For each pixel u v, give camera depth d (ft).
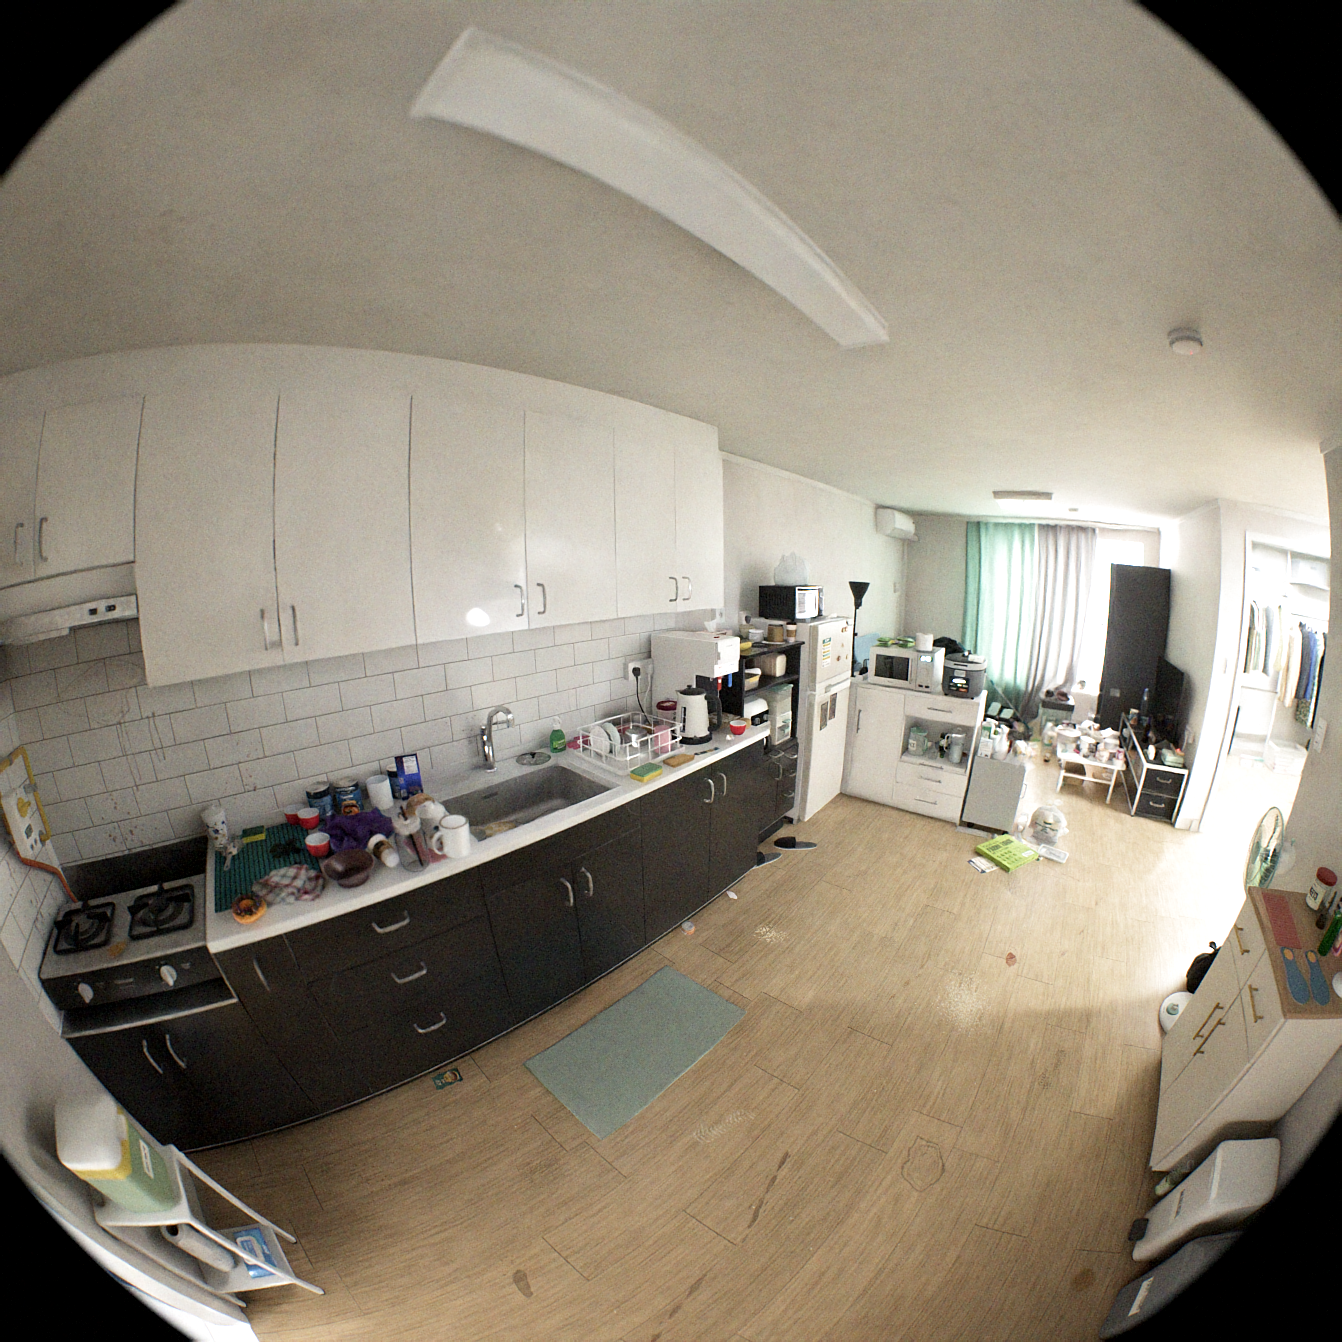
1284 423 1.798
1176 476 5.270
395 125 1.116
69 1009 1.185
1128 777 8.954
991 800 8.465
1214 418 2.743
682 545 6.805
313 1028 2.908
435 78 0.820
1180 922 4.330
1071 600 13.479
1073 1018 3.727
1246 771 7.837
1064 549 13.290
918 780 9.619
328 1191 2.090
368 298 2.662
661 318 3.642
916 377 4.472
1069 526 12.870
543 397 4.953
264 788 4.099
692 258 2.698
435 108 0.997
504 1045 4.577
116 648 2.803
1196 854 5.687
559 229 2.289
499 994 4.399
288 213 1.448
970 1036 4.091
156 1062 1.676
